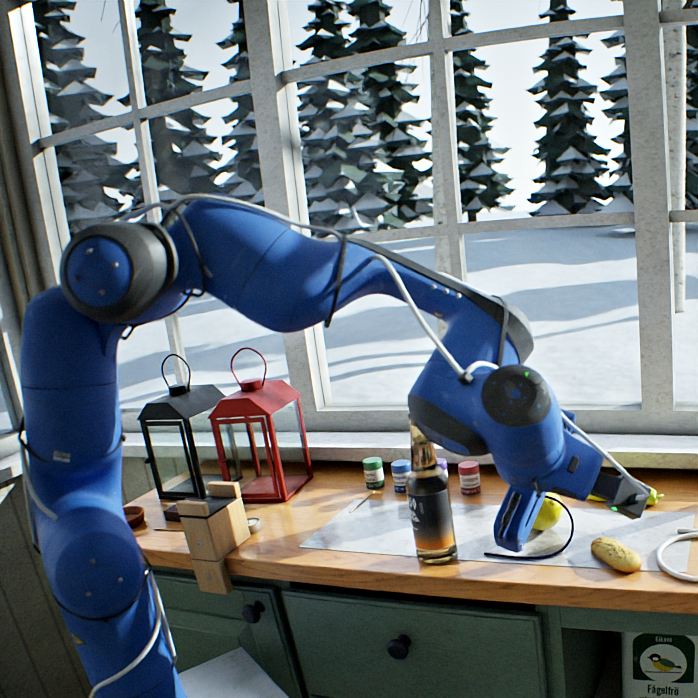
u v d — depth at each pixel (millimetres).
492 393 719
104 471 755
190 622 1182
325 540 1105
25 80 1393
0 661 1495
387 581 999
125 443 1565
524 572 974
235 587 1115
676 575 927
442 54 1190
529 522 928
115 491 785
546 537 1071
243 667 1077
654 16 1068
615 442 1310
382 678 1100
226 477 1265
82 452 689
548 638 1017
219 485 1094
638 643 1150
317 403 1504
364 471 1300
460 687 1066
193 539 1046
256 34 1225
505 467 821
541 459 787
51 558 656
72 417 674
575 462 847
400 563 1019
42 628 1623
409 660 1070
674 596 898
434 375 771
